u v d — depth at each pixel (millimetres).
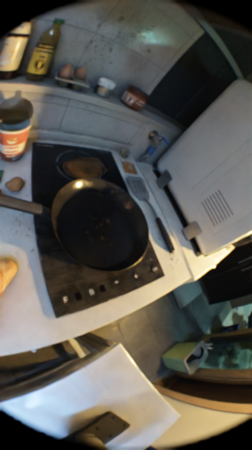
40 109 333
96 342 302
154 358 1029
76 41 235
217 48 315
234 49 303
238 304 1860
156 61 378
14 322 185
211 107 434
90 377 179
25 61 223
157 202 623
